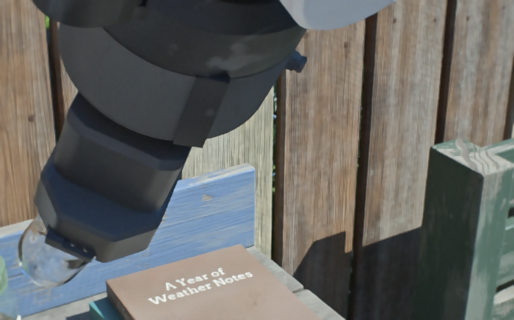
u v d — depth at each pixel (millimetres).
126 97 315
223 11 279
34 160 795
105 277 837
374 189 1050
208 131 325
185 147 353
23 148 784
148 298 759
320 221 1022
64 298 820
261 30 285
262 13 284
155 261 862
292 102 934
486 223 931
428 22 996
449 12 1017
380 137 1023
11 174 787
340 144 994
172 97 310
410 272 1146
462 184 929
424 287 1024
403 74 1005
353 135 999
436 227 981
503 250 1063
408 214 1100
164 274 794
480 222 925
